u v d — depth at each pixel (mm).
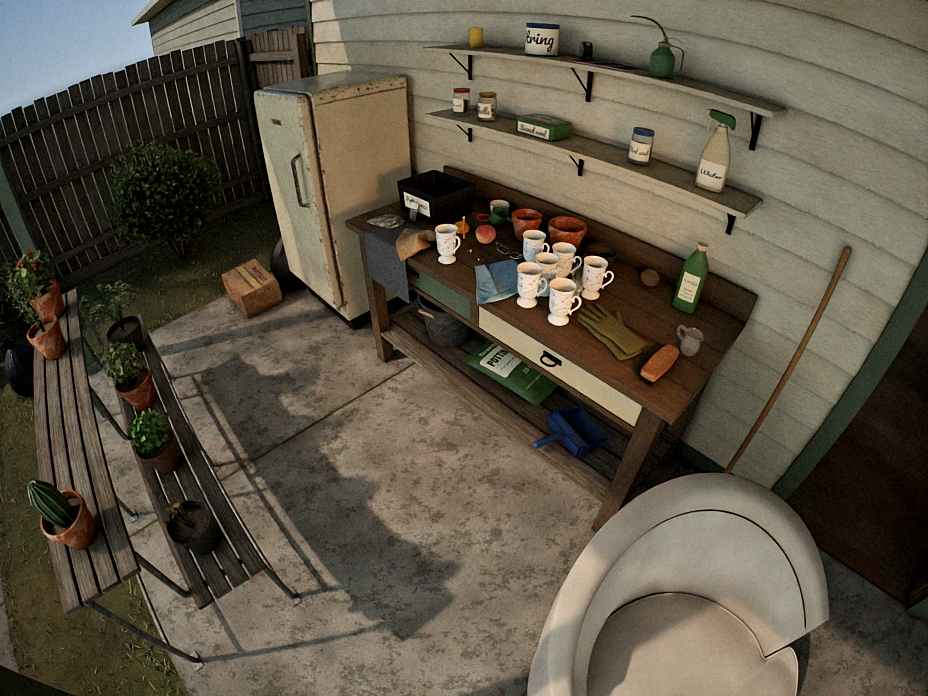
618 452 1834
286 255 2832
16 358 2129
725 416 1758
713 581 1128
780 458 1613
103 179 3126
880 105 844
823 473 1910
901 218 938
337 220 2291
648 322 1469
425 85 2137
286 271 3003
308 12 2513
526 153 1917
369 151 2211
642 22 1240
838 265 1126
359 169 2226
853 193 1028
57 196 2862
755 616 1052
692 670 980
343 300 2608
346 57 2480
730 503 1002
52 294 1563
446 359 2272
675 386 1243
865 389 1214
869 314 1131
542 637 1001
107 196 3226
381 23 2124
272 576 1371
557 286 1433
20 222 1726
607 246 1685
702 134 1317
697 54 1179
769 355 1485
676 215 1540
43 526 791
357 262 2524
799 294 1301
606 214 1773
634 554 1004
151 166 2945
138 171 3057
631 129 1497
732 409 1708
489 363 2117
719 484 1009
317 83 2056
